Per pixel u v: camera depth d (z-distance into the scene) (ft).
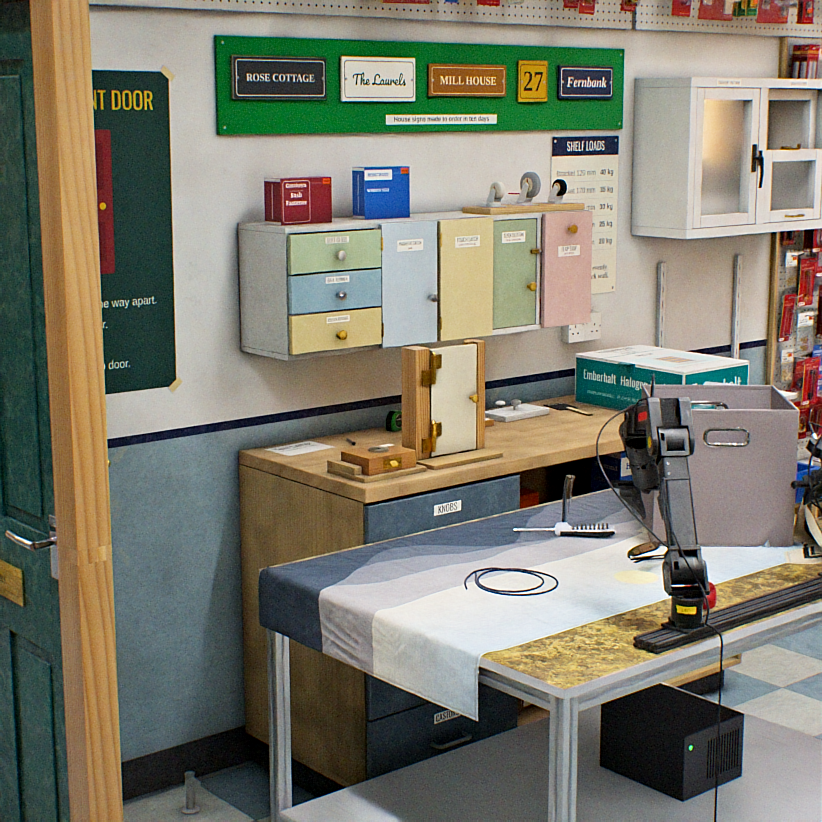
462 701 9.539
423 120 14.326
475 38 14.637
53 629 9.734
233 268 13.271
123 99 12.360
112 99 12.297
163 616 13.336
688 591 9.615
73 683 9.409
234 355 13.410
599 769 12.177
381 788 11.846
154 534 13.155
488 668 9.351
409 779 12.005
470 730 13.322
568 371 16.125
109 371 12.641
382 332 13.412
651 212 16.158
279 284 12.841
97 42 12.144
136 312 12.722
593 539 11.944
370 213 13.609
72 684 9.422
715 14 16.197
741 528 11.690
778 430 11.532
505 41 14.886
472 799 11.653
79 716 9.402
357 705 12.646
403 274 13.484
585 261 14.924
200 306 13.114
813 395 18.287
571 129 15.578
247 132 13.113
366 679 12.524
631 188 16.331
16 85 9.193
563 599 10.480
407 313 13.578
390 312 13.453
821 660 16.718
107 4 12.080
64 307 8.871
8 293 9.641
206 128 12.894
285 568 11.199
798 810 11.455
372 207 13.612
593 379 15.498
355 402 14.353
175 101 12.668
